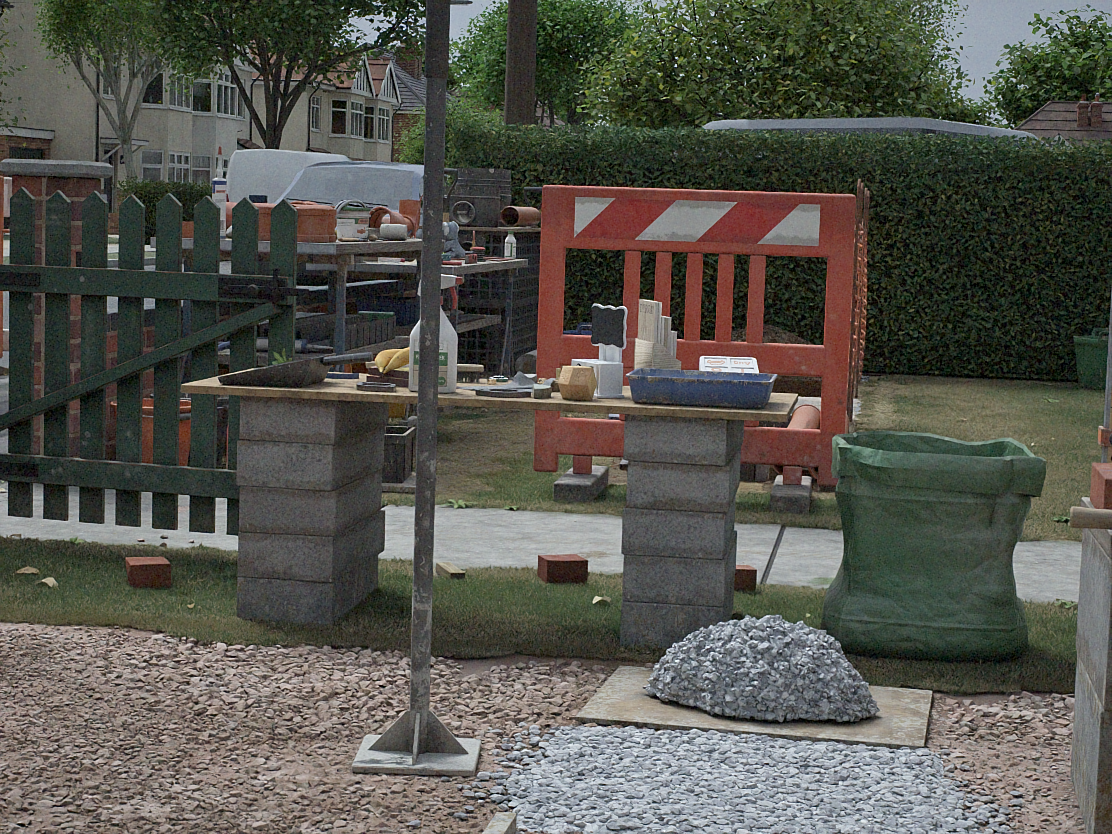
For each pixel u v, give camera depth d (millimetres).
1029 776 3423
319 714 3686
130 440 5321
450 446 7937
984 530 4229
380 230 8203
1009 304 12245
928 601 4240
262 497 4427
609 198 6544
